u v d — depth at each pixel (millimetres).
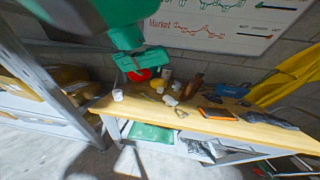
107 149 726
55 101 275
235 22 419
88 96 519
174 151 630
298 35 424
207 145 698
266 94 562
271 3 364
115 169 615
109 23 103
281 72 519
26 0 64
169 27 472
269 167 649
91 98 549
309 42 434
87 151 695
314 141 281
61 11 70
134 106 332
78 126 406
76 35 592
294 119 789
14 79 369
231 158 497
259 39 446
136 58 242
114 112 289
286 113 757
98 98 578
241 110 406
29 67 200
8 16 355
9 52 170
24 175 536
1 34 158
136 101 365
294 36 428
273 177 585
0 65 633
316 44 426
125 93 416
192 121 296
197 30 461
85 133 473
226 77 624
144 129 754
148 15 136
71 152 675
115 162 652
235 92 496
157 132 738
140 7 109
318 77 453
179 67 629
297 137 289
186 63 602
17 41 175
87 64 740
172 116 307
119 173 599
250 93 664
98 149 718
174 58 592
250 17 400
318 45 422
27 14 395
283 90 519
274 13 381
